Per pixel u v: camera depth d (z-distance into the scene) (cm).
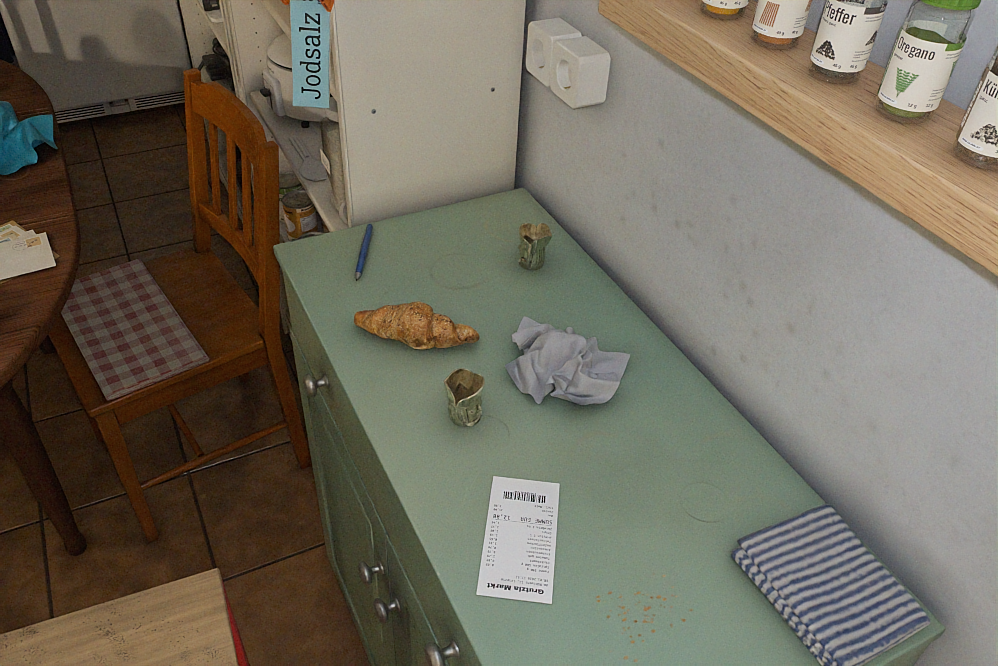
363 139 123.8
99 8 304.9
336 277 119.5
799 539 85.7
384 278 119.7
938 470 79.1
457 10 117.9
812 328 89.3
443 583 82.9
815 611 79.3
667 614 81.1
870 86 69.1
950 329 73.7
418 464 94.1
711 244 101.1
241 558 184.9
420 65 120.6
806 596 80.6
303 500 197.3
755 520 89.9
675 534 88.2
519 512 89.5
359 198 129.9
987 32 63.5
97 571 181.2
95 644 81.3
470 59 123.6
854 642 77.5
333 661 167.7
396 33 115.9
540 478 93.2
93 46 311.8
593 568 84.7
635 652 78.1
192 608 84.6
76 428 211.7
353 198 129.4
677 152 102.3
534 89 131.0
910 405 80.0
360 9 111.5
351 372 104.9
